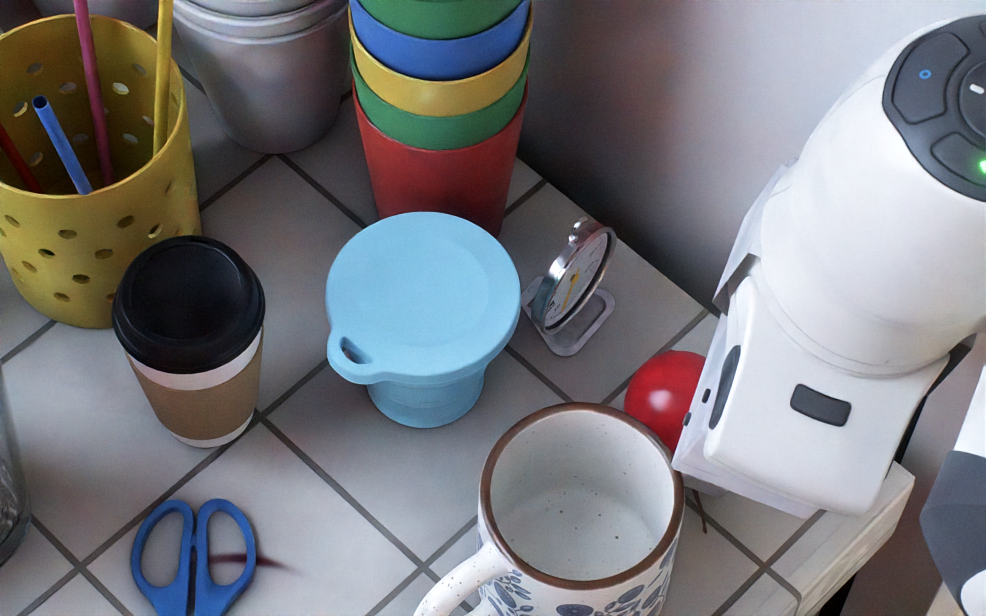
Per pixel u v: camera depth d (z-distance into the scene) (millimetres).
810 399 762
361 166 1079
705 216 1044
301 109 1042
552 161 1126
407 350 930
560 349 1023
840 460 762
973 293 688
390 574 961
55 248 959
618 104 1037
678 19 950
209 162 1079
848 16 857
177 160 955
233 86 1017
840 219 688
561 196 1072
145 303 912
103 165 1037
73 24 979
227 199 1067
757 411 763
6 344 1021
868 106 666
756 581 962
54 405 1004
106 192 925
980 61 656
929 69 657
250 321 912
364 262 954
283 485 984
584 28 1015
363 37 905
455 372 926
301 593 955
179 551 965
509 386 1013
